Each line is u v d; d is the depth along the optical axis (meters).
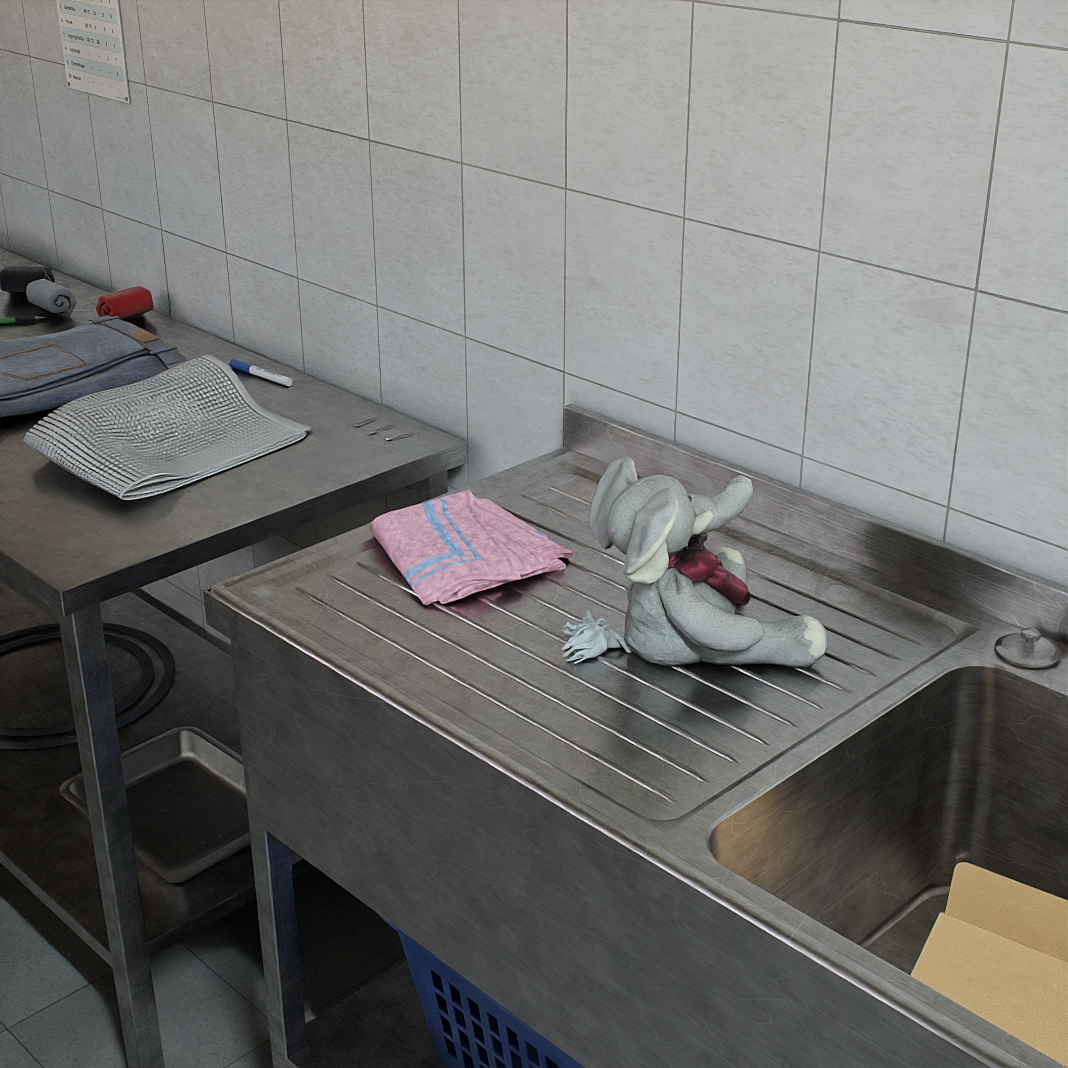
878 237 1.706
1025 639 1.649
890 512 1.811
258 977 2.519
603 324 2.054
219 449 2.260
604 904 1.436
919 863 1.719
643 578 1.581
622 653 1.678
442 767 1.550
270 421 2.349
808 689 1.613
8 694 2.868
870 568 1.836
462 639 1.706
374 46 2.210
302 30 2.316
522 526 1.908
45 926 2.630
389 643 1.698
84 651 1.975
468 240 2.195
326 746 1.717
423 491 2.322
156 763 2.648
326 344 2.524
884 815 1.628
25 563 1.962
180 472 2.179
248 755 1.859
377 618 1.748
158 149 2.705
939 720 1.655
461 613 1.757
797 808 1.497
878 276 1.721
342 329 2.479
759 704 1.582
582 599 1.785
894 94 1.636
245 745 1.892
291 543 2.796
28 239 3.165
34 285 2.821
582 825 1.412
